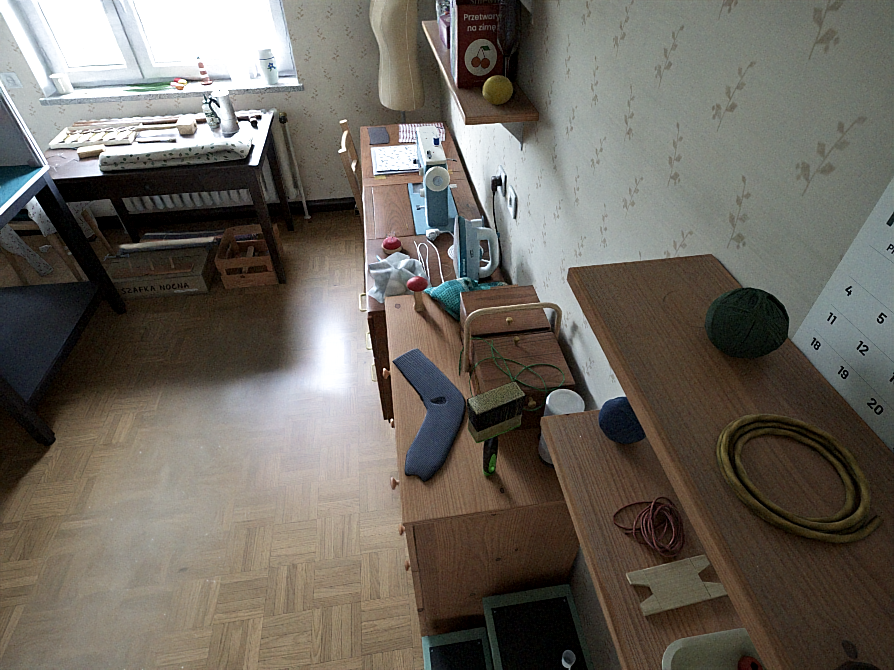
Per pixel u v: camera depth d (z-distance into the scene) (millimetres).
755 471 417
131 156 2368
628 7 789
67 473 2078
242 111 3013
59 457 2134
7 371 2175
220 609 1696
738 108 573
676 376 494
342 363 2516
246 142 2502
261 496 1995
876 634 330
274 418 2273
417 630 1645
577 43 997
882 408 436
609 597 628
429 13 2879
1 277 3062
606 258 969
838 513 385
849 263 453
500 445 1168
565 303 1232
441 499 1071
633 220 846
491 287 1596
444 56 1635
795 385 484
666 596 623
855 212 443
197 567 1798
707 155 636
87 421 2270
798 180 501
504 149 1674
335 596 1723
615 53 847
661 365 504
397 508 1953
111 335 2679
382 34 2619
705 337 533
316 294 2915
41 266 2809
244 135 2569
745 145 568
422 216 2063
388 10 2520
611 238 937
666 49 700
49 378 2191
